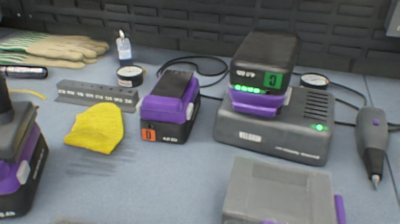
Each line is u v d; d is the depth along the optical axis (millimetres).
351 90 606
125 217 368
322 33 657
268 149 450
